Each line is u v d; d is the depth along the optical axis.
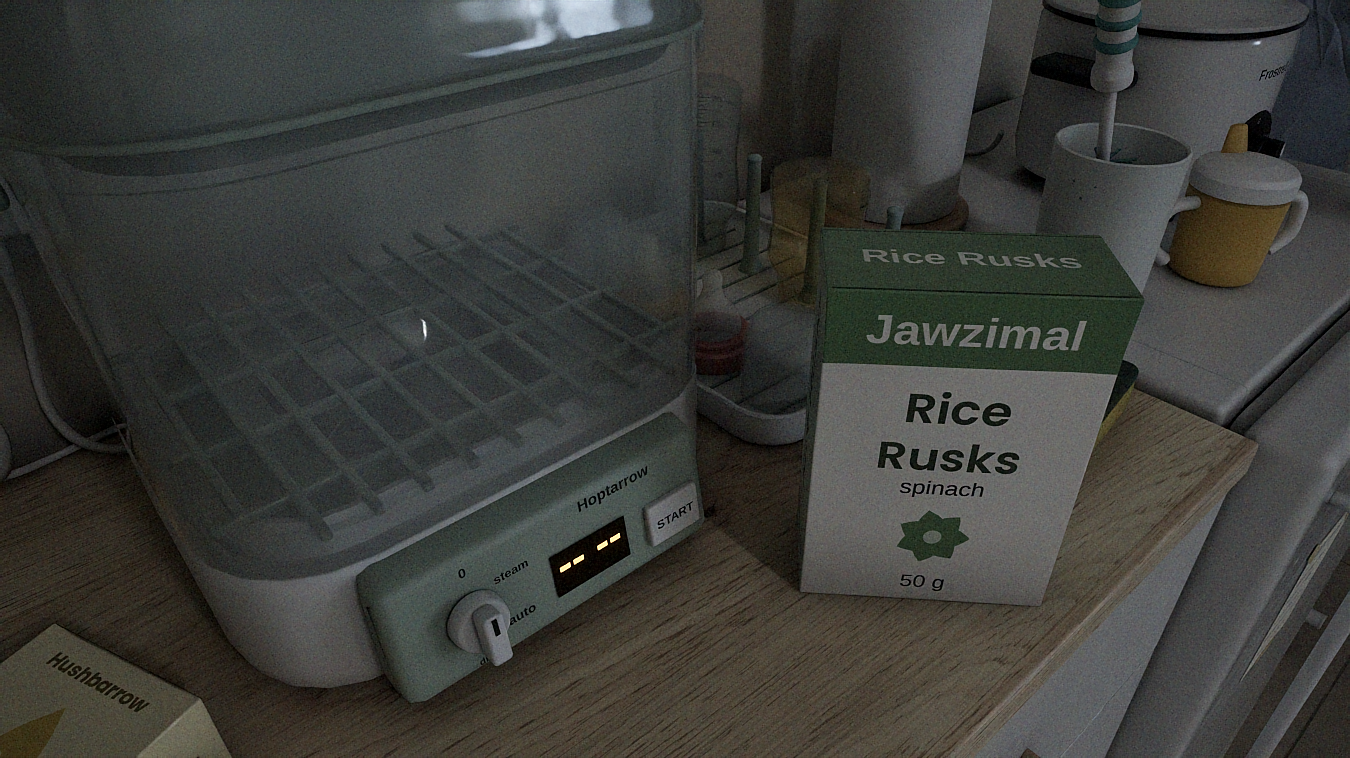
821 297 0.351
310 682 0.366
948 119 0.687
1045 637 0.399
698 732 0.361
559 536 0.376
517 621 0.375
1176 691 0.645
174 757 0.315
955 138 0.702
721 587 0.425
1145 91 0.711
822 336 0.344
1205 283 0.664
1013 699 0.376
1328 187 0.820
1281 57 0.706
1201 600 0.600
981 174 0.855
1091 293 0.322
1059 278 0.331
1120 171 0.562
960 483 0.374
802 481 0.419
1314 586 0.864
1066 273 0.335
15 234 0.444
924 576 0.408
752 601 0.418
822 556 0.407
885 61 0.664
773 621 0.408
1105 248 0.352
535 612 0.380
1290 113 1.218
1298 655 1.416
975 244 0.356
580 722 0.365
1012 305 0.324
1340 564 1.576
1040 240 0.358
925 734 0.359
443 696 0.376
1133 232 0.584
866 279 0.332
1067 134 0.620
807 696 0.375
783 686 0.379
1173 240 0.682
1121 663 0.548
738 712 0.368
